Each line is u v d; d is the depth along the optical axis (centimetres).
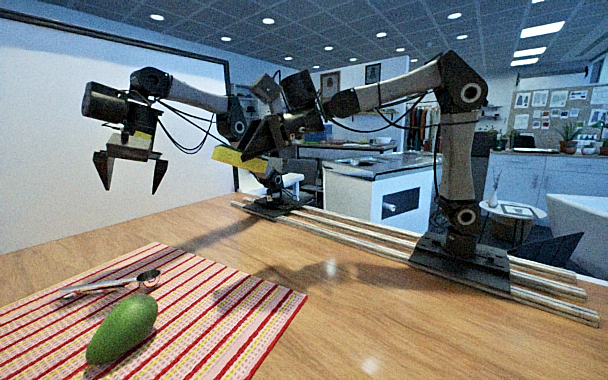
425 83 47.6
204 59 103.6
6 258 64.8
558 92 453.6
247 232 77.9
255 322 41.6
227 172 121.9
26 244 70.3
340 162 201.3
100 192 82.5
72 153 75.7
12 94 65.0
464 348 36.4
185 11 341.0
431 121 499.3
